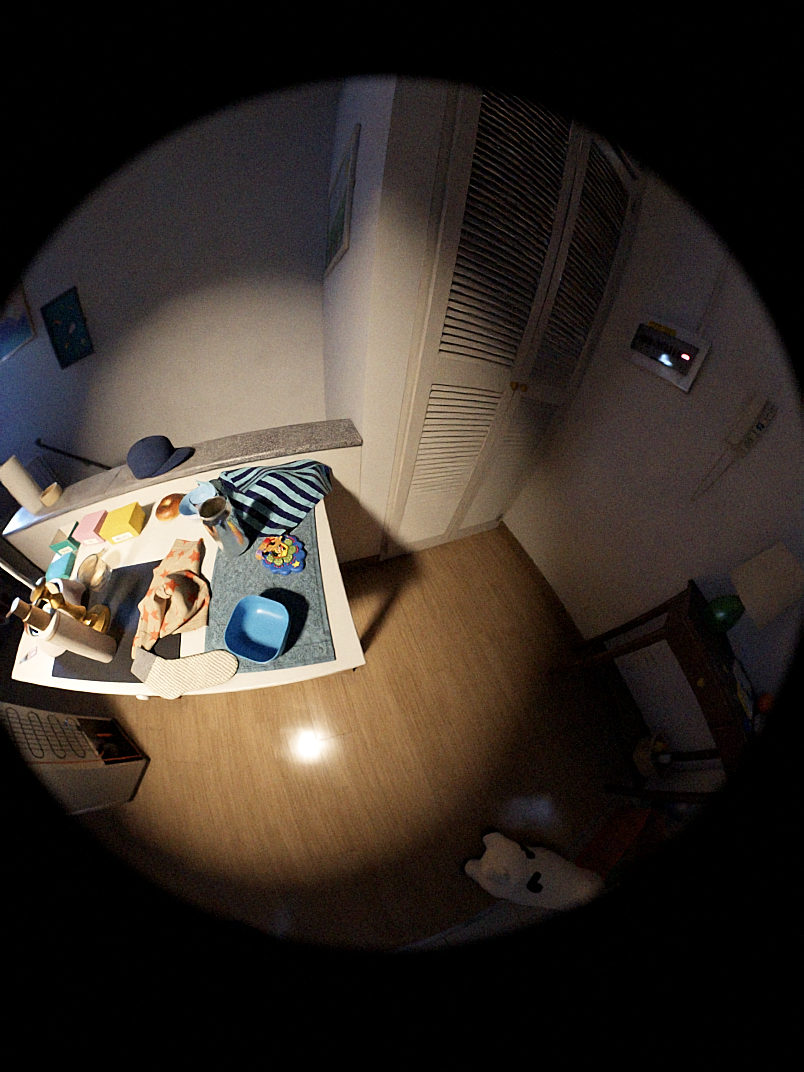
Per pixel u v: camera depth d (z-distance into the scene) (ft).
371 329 1.414
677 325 0.805
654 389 1.430
